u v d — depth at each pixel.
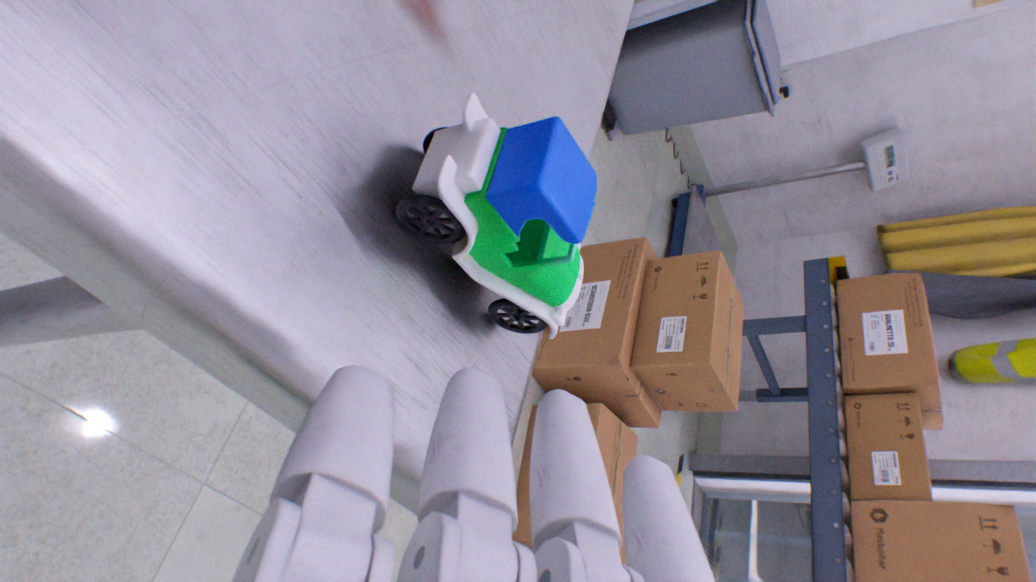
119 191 0.107
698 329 1.586
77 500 0.795
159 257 0.113
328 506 0.076
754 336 2.251
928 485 1.787
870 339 2.085
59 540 0.774
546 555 0.097
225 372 0.139
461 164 0.151
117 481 0.836
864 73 2.505
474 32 0.204
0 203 0.104
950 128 2.596
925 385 1.937
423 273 0.171
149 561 0.859
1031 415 2.306
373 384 0.096
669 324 1.633
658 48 2.071
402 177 0.168
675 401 1.713
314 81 0.146
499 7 0.218
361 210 0.154
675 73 2.109
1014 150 2.601
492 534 0.088
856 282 2.238
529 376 0.212
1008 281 2.453
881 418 1.952
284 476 0.079
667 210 2.817
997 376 2.337
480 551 0.083
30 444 0.759
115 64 0.109
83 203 0.104
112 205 0.107
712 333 1.562
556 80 0.249
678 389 1.651
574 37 0.267
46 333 0.286
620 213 2.363
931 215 2.956
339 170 0.150
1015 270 2.504
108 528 0.821
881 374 2.005
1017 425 2.308
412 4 0.179
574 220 0.153
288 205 0.136
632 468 0.127
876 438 1.923
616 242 1.866
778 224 3.230
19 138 0.097
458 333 0.181
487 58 0.209
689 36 2.015
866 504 1.814
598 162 2.242
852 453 1.931
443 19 0.190
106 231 0.107
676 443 2.618
